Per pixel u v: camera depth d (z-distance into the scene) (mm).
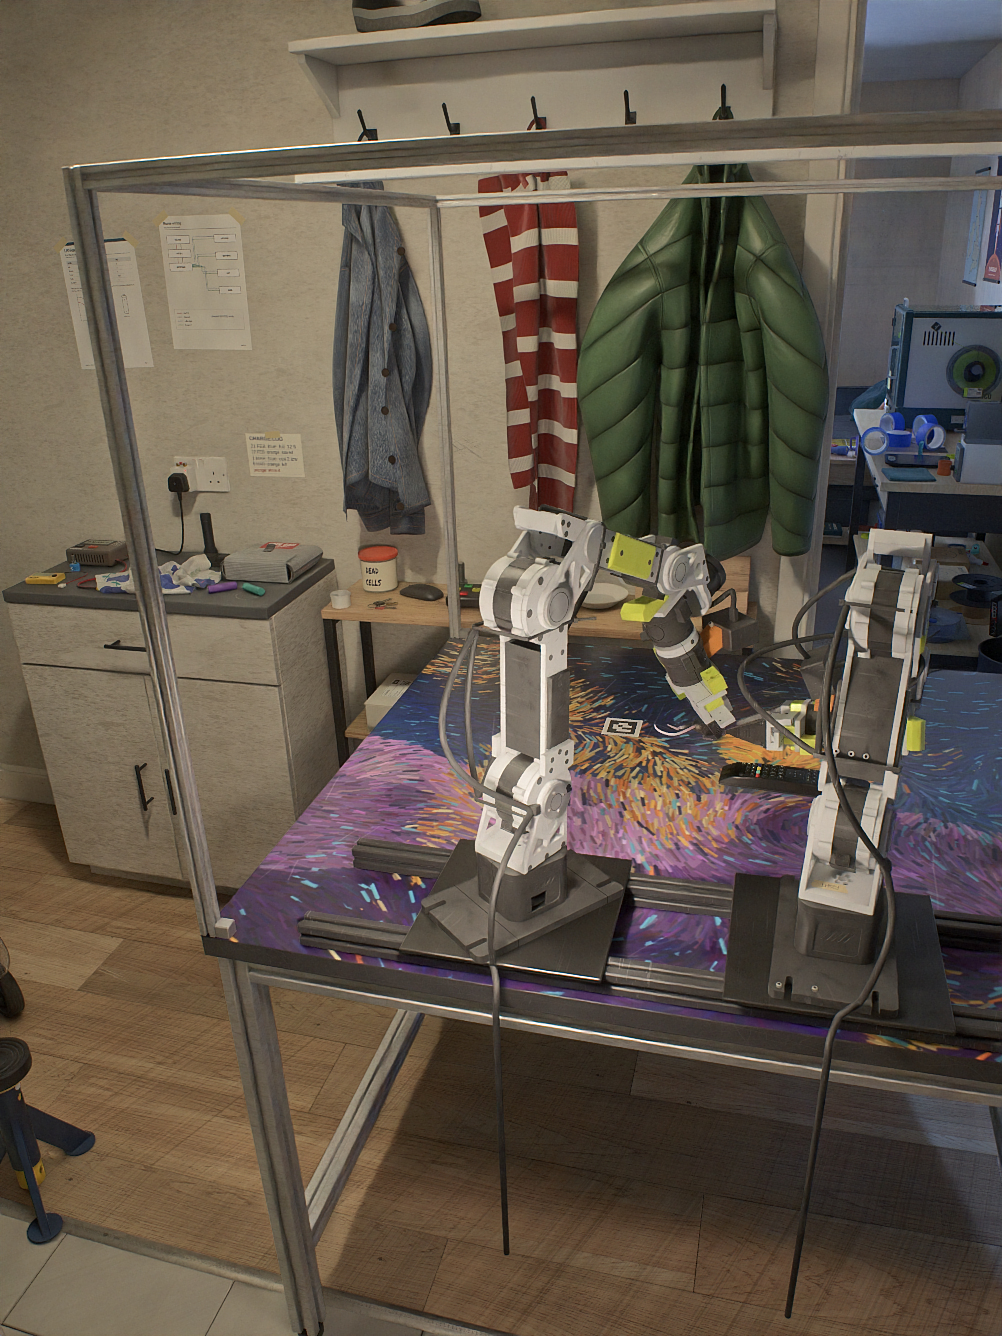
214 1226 1704
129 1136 1887
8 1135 1702
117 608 2239
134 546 998
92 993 2266
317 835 1387
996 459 3108
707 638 1299
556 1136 1863
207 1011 2202
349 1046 2094
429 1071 2023
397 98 1995
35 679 2396
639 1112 1908
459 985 1110
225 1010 2204
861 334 6907
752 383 1921
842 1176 1755
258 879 1294
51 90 2191
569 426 2109
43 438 2560
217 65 2077
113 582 2302
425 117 1996
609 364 1922
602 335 1913
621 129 731
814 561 2162
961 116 671
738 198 1817
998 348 3791
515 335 2034
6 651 2882
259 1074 1279
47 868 2737
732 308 1901
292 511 2452
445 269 2124
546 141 752
